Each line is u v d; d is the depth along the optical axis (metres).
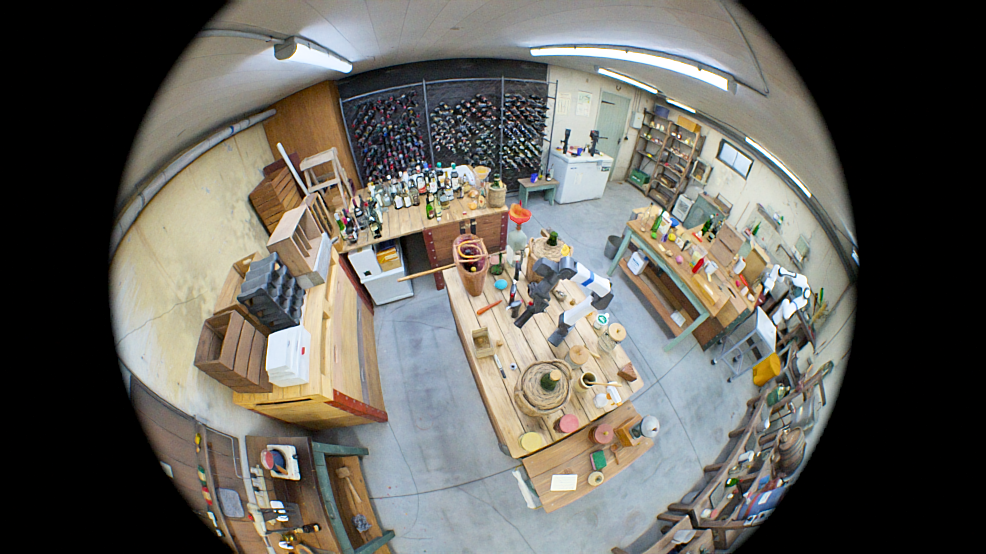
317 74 0.991
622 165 4.294
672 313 1.953
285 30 0.181
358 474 1.095
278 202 1.452
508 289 1.429
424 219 1.955
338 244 1.658
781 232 1.452
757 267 1.250
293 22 0.166
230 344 0.596
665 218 1.875
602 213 3.578
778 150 0.541
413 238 3.132
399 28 0.559
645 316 2.206
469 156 3.176
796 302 0.647
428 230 1.905
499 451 1.440
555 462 0.821
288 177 1.600
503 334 1.223
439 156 3.019
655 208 2.759
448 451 1.438
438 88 2.287
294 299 1.166
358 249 1.829
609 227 3.308
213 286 0.812
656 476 1.068
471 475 1.306
